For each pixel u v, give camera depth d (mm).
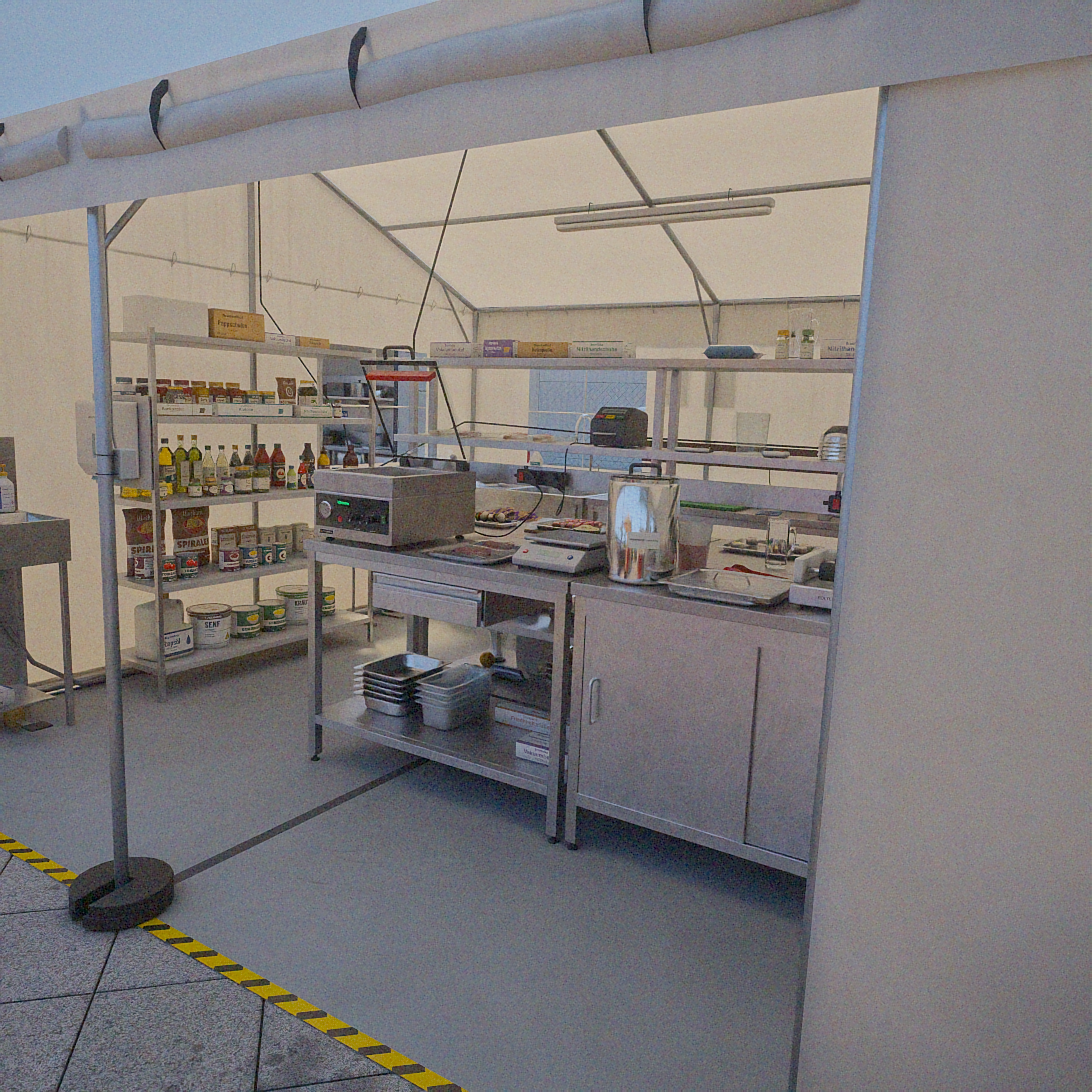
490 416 6678
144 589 4132
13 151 2285
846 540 1297
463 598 3068
